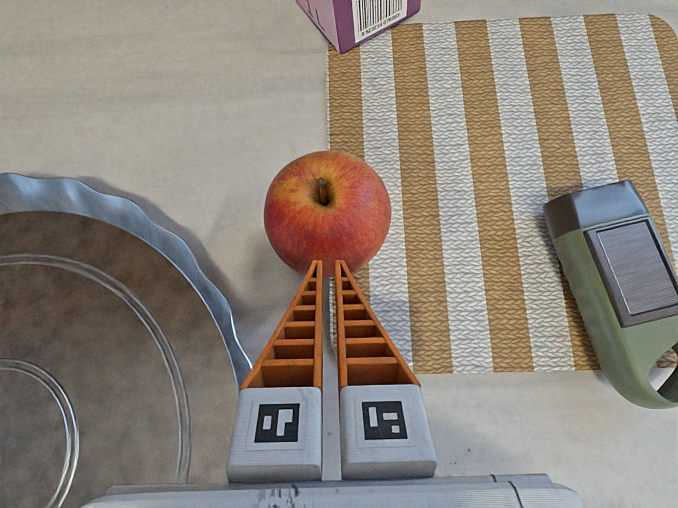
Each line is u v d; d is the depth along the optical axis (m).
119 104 0.289
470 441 0.222
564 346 0.228
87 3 0.314
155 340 0.242
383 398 0.110
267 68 0.290
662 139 0.255
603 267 0.206
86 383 0.238
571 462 0.217
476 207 0.251
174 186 0.270
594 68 0.270
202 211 0.265
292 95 0.283
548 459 0.218
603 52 0.273
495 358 0.228
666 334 0.199
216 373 0.236
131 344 0.243
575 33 0.278
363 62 0.281
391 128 0.267
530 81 0.271
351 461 0.097
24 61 0.303
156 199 0.269
